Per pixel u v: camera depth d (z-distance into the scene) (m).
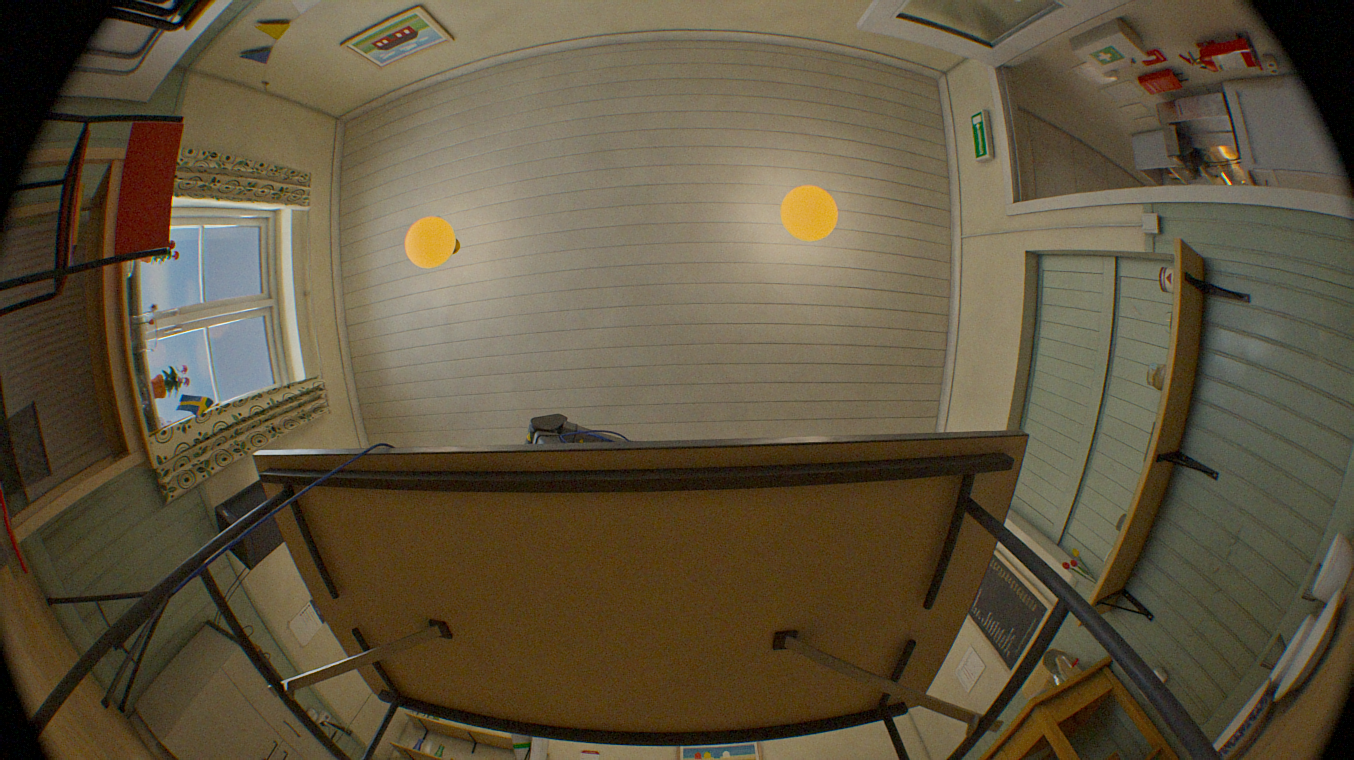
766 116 1.842
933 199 1.980
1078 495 1.376
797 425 2.497
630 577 0.587
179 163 0.501
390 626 0.650
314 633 1.703
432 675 0.703
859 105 1.784
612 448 0.515
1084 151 1.669
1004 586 1.747
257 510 0.427
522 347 2.305
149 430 0.699
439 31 1.153
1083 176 1.760
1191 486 0.641
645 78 1.748
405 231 2.005
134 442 0.447
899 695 0.495
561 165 1.934
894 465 0.505
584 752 2.439
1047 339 1.547
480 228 2.041
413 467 0.522
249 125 0.880
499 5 1.114
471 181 1.930
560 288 2.191
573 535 0.560
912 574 0.602
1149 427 0.934
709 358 2.349
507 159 1.898
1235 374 0.422
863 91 1.744
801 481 0.501
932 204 1.992
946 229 2.045
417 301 2.172
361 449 0.530
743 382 2.401
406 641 0.584
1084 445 1.330
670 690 0.691
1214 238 0.390
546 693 0.702
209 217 0.951
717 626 0.626
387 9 0.821
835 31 1.458
